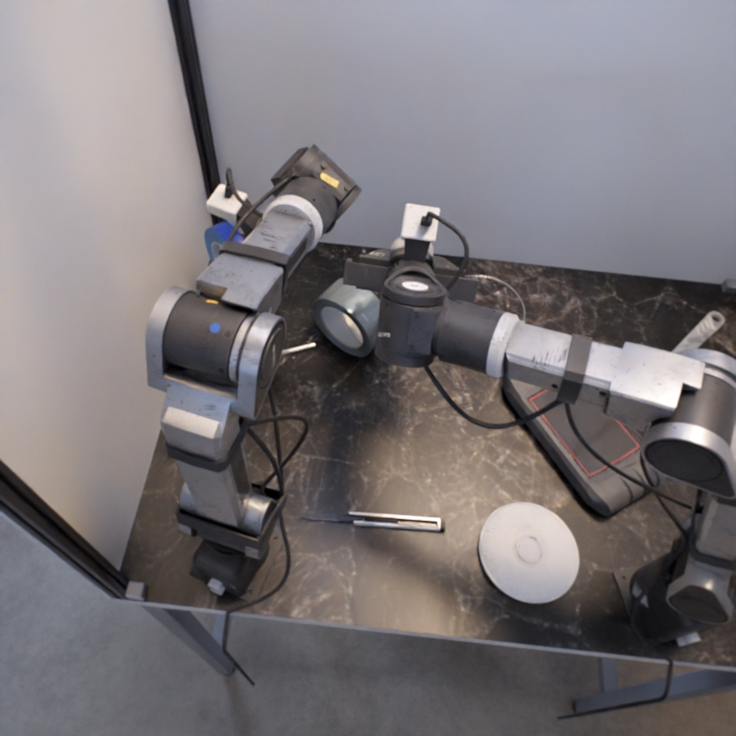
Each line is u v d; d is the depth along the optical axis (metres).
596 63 0.784
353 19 0.767
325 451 0.894
